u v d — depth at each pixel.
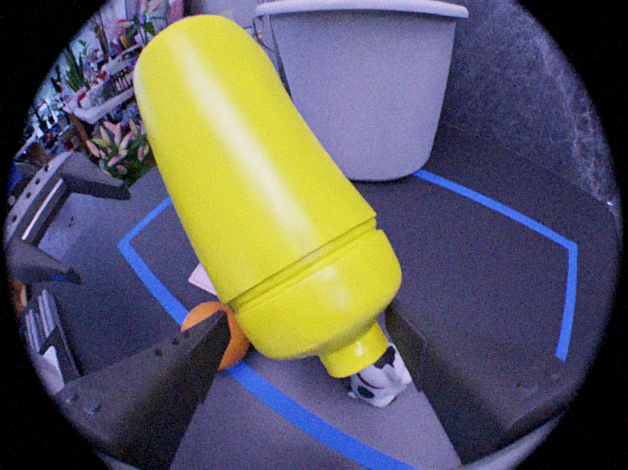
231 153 0.086
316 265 0.086
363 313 0.085
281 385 0.250
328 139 0.376
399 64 0.258
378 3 0.188
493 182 0.399
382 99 0.297
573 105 0.286
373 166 0.386
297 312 0.083
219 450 0.203
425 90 0.294
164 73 0.091
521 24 0.260
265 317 0.086
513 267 0.295
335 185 0.094
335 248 0.087
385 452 0.191
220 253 0.088
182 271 0.355
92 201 1.839
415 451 0.186
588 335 0.202
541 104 0.342
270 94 0.097
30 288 1.287
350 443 0.203
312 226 0.084
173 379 0.060
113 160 1.146
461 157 0.448
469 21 0.328
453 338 0.065
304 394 0.242
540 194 0.370
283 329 0.085
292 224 0.084
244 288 0.086
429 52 0.249
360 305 0.084
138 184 0.518
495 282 0.288
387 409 0.221
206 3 1.264
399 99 0.296
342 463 0.190
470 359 0.052
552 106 0.325
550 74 0.286
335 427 0.216
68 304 0.331
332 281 0.083
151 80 0.094
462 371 0.050
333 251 0.087
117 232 0.427
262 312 0.086
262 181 0.085
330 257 0.087
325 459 0.194
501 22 0.286
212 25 0.098
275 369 0.261
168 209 0.444
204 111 0.087
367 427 0.212
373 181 0.414
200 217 0.090
